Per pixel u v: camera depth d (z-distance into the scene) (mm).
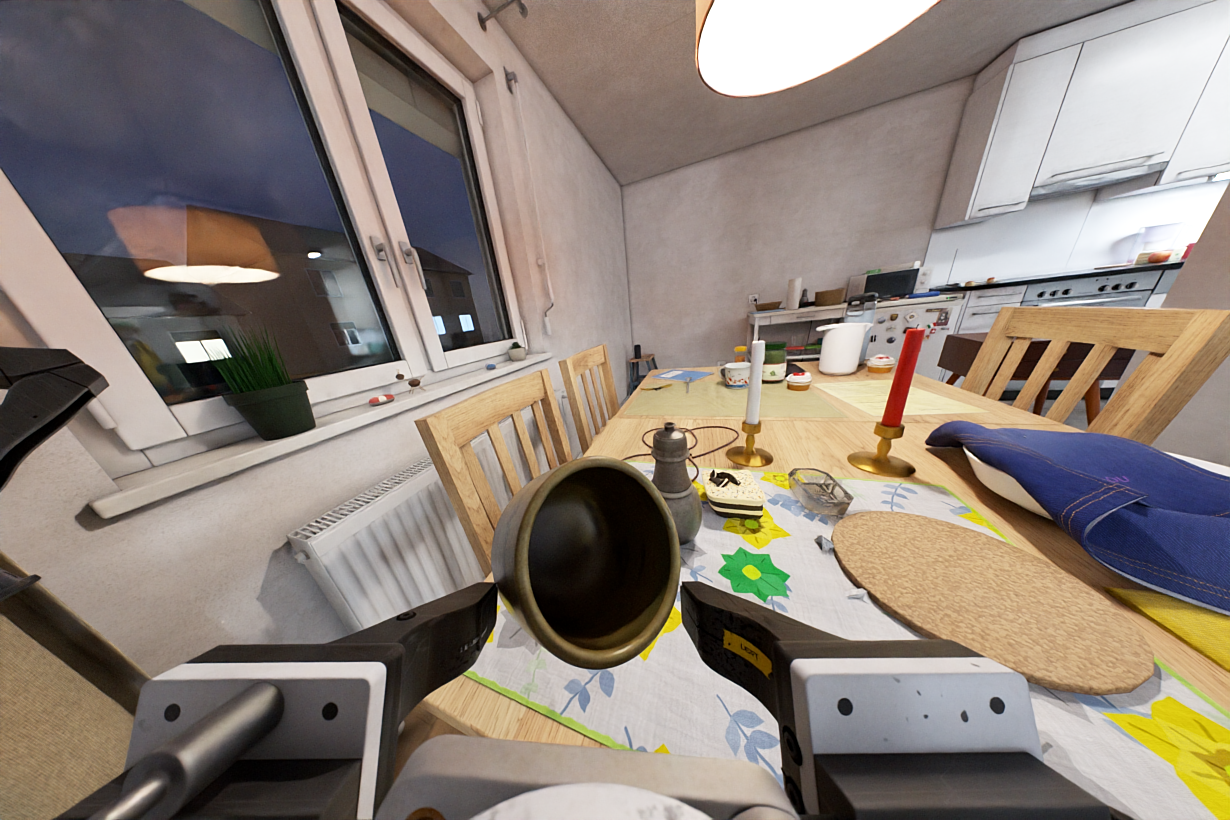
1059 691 203
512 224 1443
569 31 1323
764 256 2812
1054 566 275
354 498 721
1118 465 346
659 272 3204
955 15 1516
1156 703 192
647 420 804
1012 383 2114
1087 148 1771
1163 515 258
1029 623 235
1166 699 194
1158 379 514
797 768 54
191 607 520
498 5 1178
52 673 313
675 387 1086
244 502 578
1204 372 483
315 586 687
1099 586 265
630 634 113
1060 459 370
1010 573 274
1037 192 1898
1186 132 1639
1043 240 2161
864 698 52
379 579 706
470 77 1238
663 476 343
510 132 1334
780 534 366
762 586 305
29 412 142
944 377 2239
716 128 2229
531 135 1493
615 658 101
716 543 366
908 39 1630
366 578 676
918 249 2418
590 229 2268
